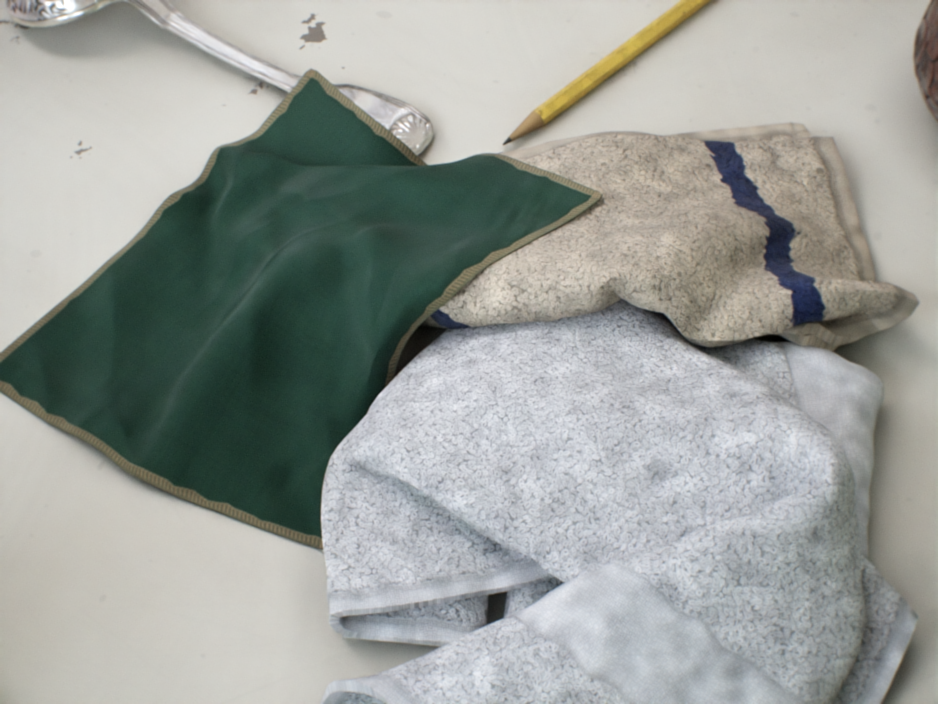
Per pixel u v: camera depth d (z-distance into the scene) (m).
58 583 0.912
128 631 0.899
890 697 0.873
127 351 0.979
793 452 0.865
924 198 1.021
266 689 0.882
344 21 1.096
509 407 0.898
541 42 1.084
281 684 0.883
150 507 0.933
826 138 1.027
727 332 0.932
